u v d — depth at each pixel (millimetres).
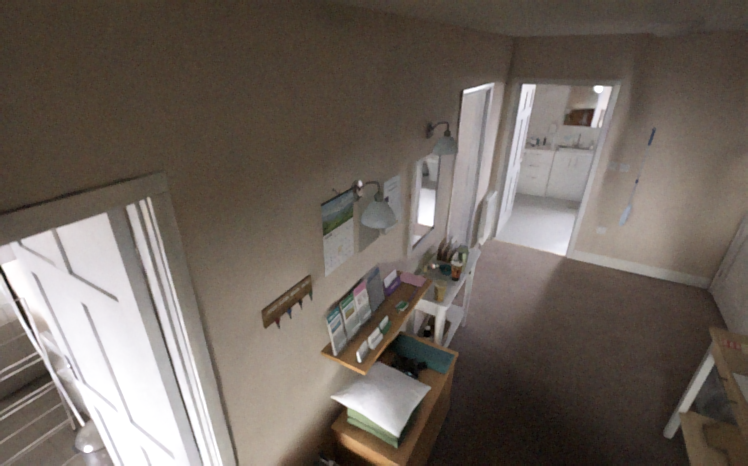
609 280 4098
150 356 1099
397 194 2107
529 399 2696
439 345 2471
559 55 3848
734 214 3600
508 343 3220
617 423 2515
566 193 6259
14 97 621
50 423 2554
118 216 911
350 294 1808
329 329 1669
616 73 3663
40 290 1490
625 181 3963
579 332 3338
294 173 1296
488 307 3680
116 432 1799
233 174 1062
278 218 1275
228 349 1204
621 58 3600
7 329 2624
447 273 2752
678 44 3358
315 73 1275
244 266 1183
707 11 1695
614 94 3722
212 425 1202
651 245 4061
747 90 3242
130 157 805
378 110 1721
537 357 3068
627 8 1550
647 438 2415
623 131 3808
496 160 4580
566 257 4569
